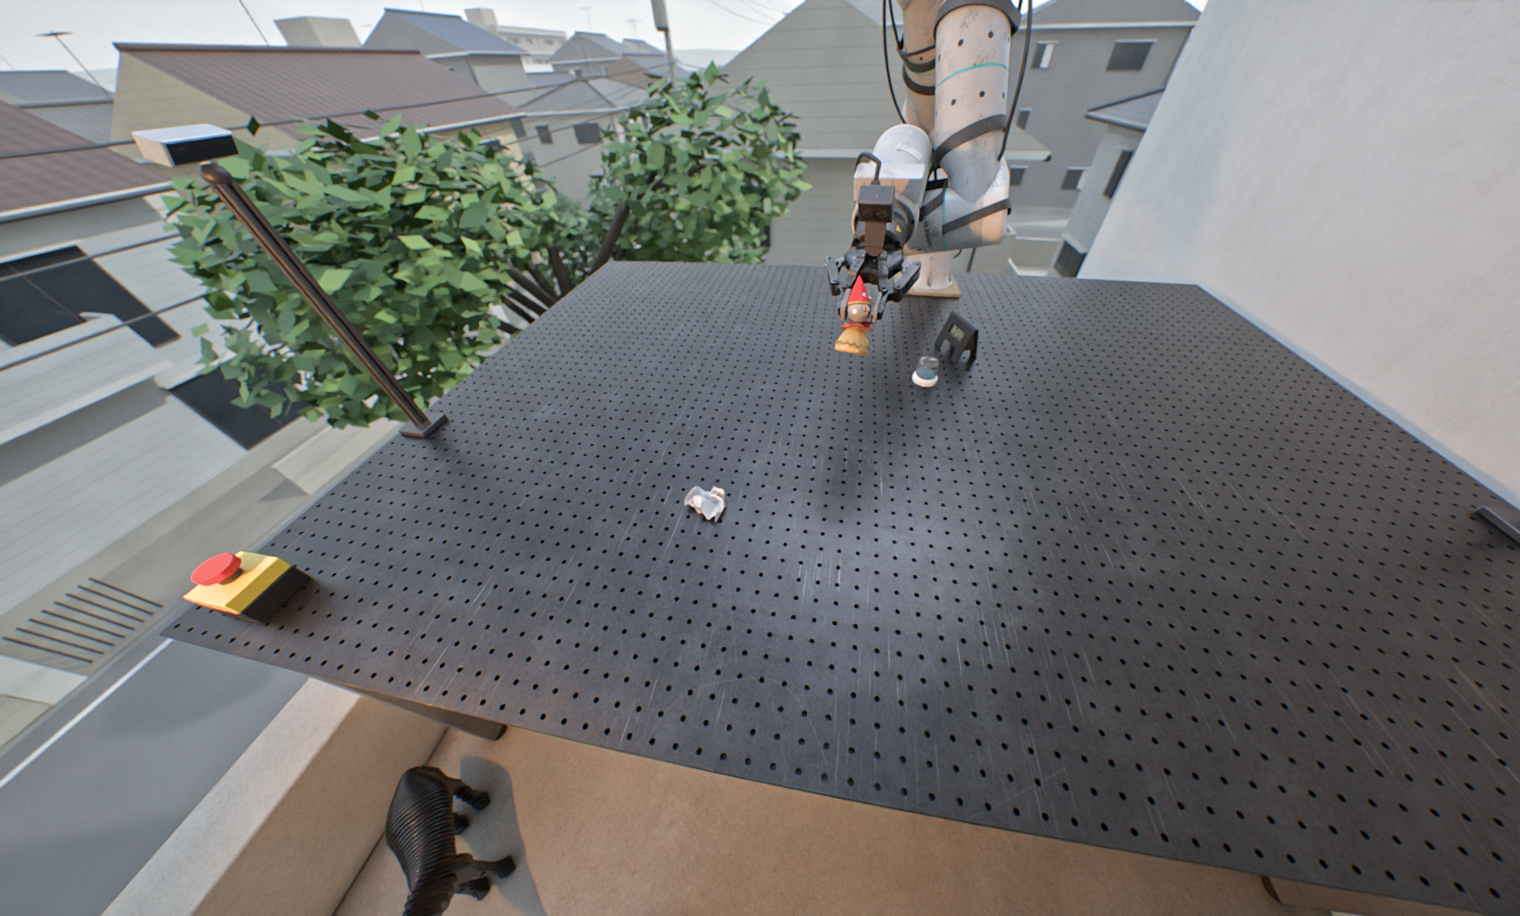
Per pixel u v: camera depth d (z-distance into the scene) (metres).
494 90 26.110
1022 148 6.729
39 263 7.024
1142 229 1.475
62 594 7.627
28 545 7.234
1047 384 0.809
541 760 0.972
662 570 0.536
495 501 0.628
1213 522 0.561
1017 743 0.386
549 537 0.577
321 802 0.748
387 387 0.690
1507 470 0.600
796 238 8.914
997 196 0.597
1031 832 0.339
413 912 0.597
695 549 0.567
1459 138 0.680
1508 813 0.331
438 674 0.444
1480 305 0.642
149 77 9.430
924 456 0.674
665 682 0.436
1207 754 0.372
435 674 0.444
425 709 0.793
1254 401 0.753
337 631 0.481
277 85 10.881
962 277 1.209
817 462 0.671
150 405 8.507
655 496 0.628
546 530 0.586
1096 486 0.616
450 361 3.352
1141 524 0.563
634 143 3.739
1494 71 0.645
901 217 0.553
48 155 7.389
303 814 0.720
